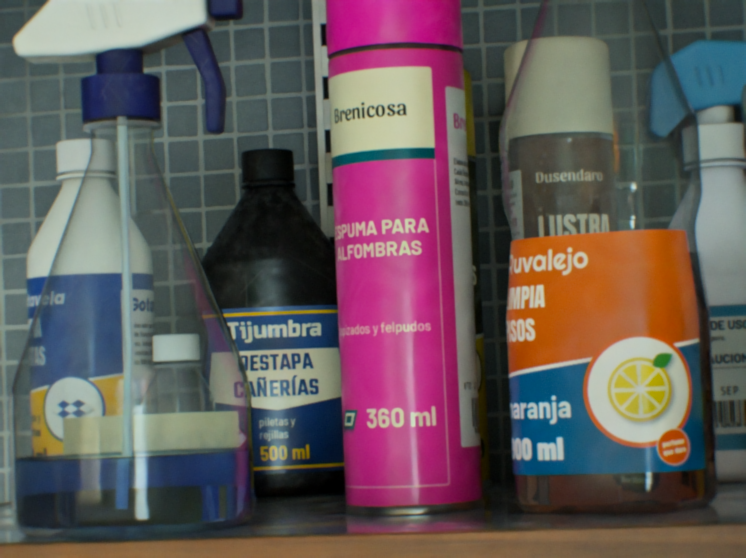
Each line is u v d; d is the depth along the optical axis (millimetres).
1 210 1185
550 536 735
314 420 1045
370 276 862
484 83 1133
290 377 1045
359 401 865
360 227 866
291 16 1157
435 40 869
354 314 868
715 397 994
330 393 1050
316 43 1137
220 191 1160
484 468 1042
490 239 1128
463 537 741
